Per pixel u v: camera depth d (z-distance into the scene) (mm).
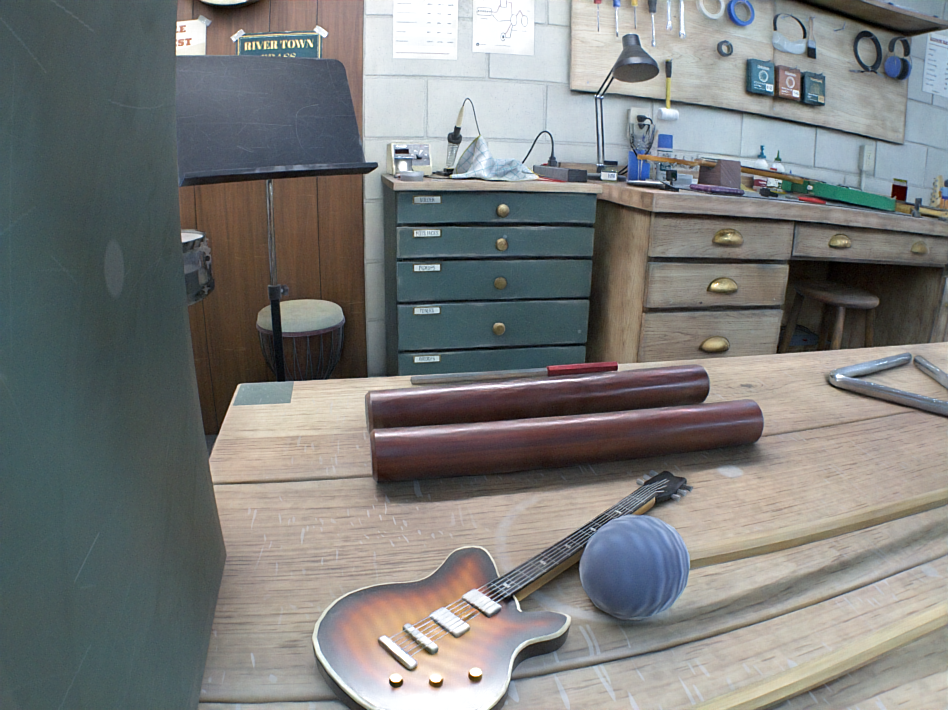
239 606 186
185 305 176
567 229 1606
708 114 2061
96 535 98
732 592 193
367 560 214
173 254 163
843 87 2086
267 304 1993
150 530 129
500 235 1578
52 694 70
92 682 84
